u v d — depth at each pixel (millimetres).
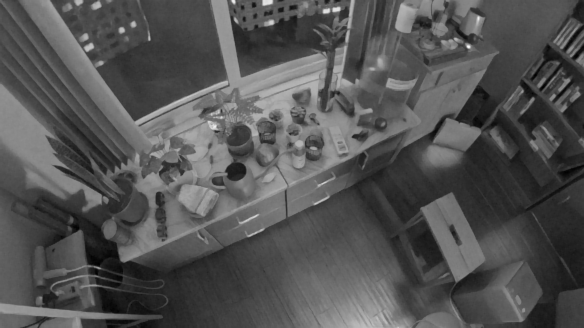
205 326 1220
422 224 1491
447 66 1049
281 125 1186
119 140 950
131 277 1108
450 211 1052
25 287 671
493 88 1653
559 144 1102
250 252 1445
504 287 813
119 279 1283
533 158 1484
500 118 1698
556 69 1041
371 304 1268
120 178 903
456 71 1157
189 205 940
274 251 1447
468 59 1103
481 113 1893
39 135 721
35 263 713
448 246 969
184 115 1200
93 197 1179
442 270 1329
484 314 960
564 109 978
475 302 1020
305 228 1513
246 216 1166
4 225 684
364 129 1130
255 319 1249
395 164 1717
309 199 1386
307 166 1086
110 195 811
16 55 415
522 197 1495
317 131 1105
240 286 1344
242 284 1350
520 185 1493
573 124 957
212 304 1288
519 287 789
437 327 1121
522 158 1598
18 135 652
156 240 929
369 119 1174
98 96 709
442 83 1193
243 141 1053
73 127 755
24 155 726
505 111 1424
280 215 1373
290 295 1317
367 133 1168
